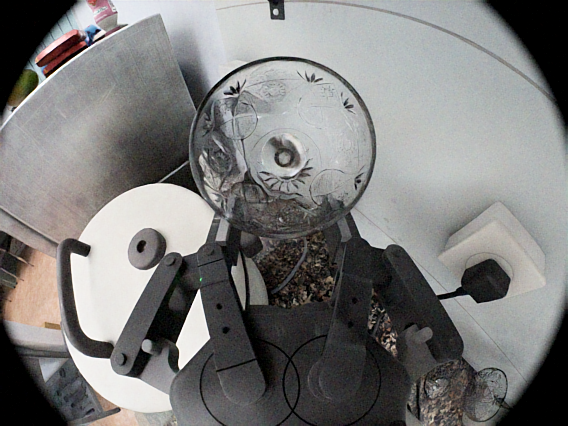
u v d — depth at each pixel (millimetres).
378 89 140
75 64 150
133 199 193
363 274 75
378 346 54
